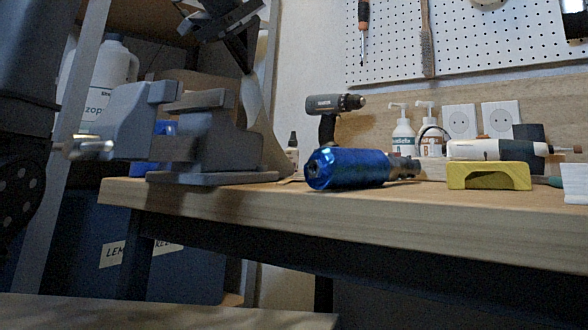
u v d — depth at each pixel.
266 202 0.440
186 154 0.532
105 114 0.496
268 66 1.337
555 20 0.878
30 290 0.738
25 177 0.246
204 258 1.064
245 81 0.650
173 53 1.606
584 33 0.813
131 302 0.385
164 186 0.559
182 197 0.528
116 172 1.347
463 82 0.984
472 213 0.312
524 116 0.856
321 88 1.250
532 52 0.886
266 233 0.495
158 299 0.955
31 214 0.250
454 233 0.315
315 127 1.217
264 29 1.505
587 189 0.337
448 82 1.007
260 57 1.470
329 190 0.434
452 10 1.035
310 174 0.409
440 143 0.895
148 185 0.582
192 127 0.567
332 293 0.972
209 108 0.554
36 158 0.255
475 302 0.339
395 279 0.384
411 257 0.382
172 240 0.595
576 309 0.298
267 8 1.533
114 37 1.120
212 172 0.543
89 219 0.882
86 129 0.979
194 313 0.358
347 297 0.992
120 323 0.337
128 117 0.467
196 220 0.577
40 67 0.271
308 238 0.456
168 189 0.551
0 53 0.253
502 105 0.881
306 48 1.343
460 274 0.352
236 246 0.517
